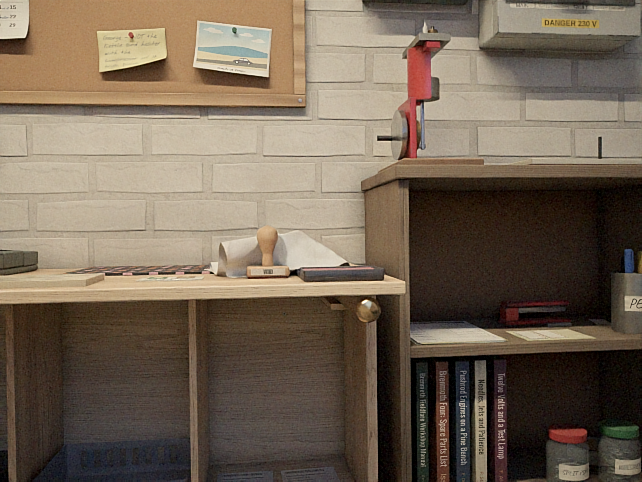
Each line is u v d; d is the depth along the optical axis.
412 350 0.947
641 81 1.300
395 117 1.081
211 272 0.960
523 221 1.256
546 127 1.276
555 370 1.268
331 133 1.223
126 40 1.163
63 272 1.046
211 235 1.200
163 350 1.178
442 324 1.148
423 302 1.233
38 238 1.161
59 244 1.165
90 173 1.171
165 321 1.178
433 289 1.235
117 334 1.168
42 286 0.759
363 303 0.781
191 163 1.191
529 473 1.129
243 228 1.206
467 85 1.256
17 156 1.155
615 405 1.222
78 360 1.160
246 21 1.190
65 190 1.165
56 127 1.162
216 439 1.192
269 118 1.208
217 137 1.198
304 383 1.211
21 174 1.155
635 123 1.301
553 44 1.234
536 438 1.265
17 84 1.142
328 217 1.225
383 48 1.235
